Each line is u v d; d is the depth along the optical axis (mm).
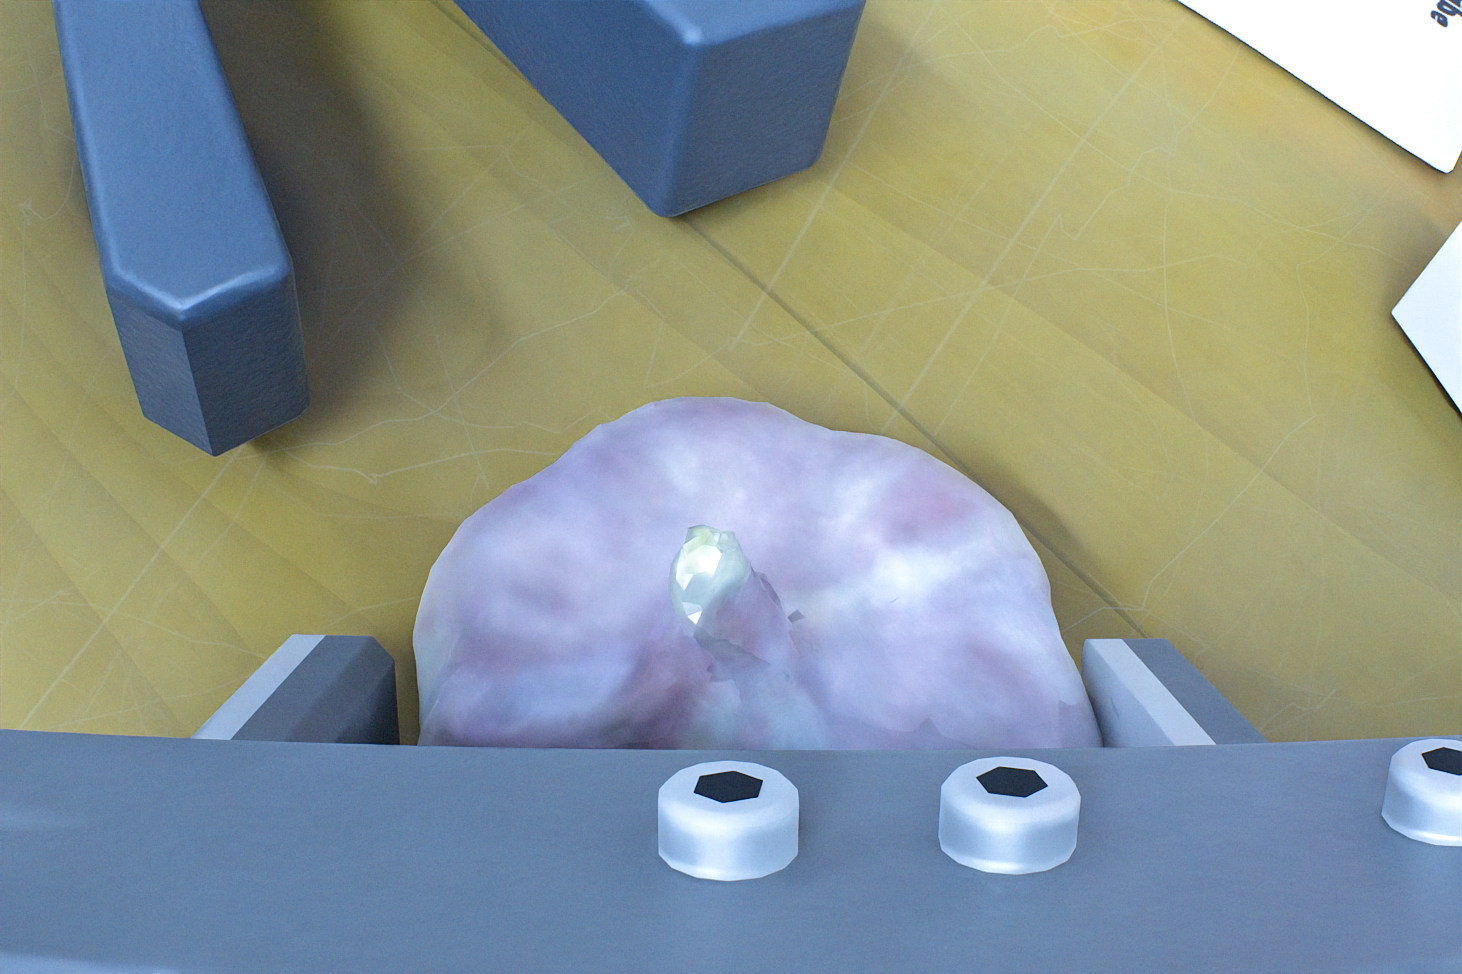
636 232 188
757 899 68
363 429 172
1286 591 179
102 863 69
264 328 145
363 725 131
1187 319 193
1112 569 177
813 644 118
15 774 77
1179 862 70
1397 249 203
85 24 149
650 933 65
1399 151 211
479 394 176
